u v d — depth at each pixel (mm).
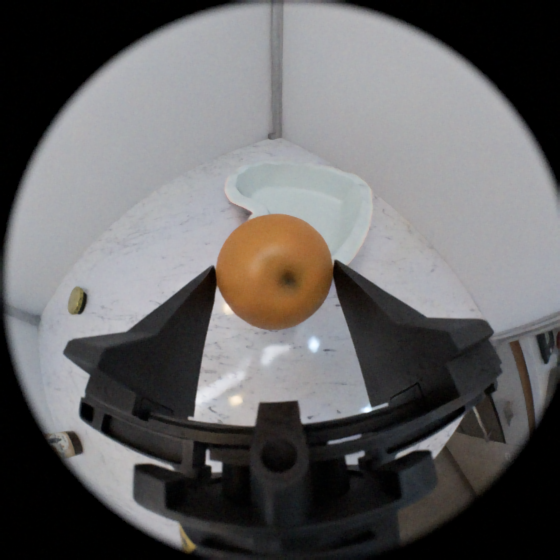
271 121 374
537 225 67
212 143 338
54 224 146
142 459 121
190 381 66
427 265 263
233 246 79
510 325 160
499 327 188
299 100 280
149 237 272
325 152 357
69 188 140
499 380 226
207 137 315
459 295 242
